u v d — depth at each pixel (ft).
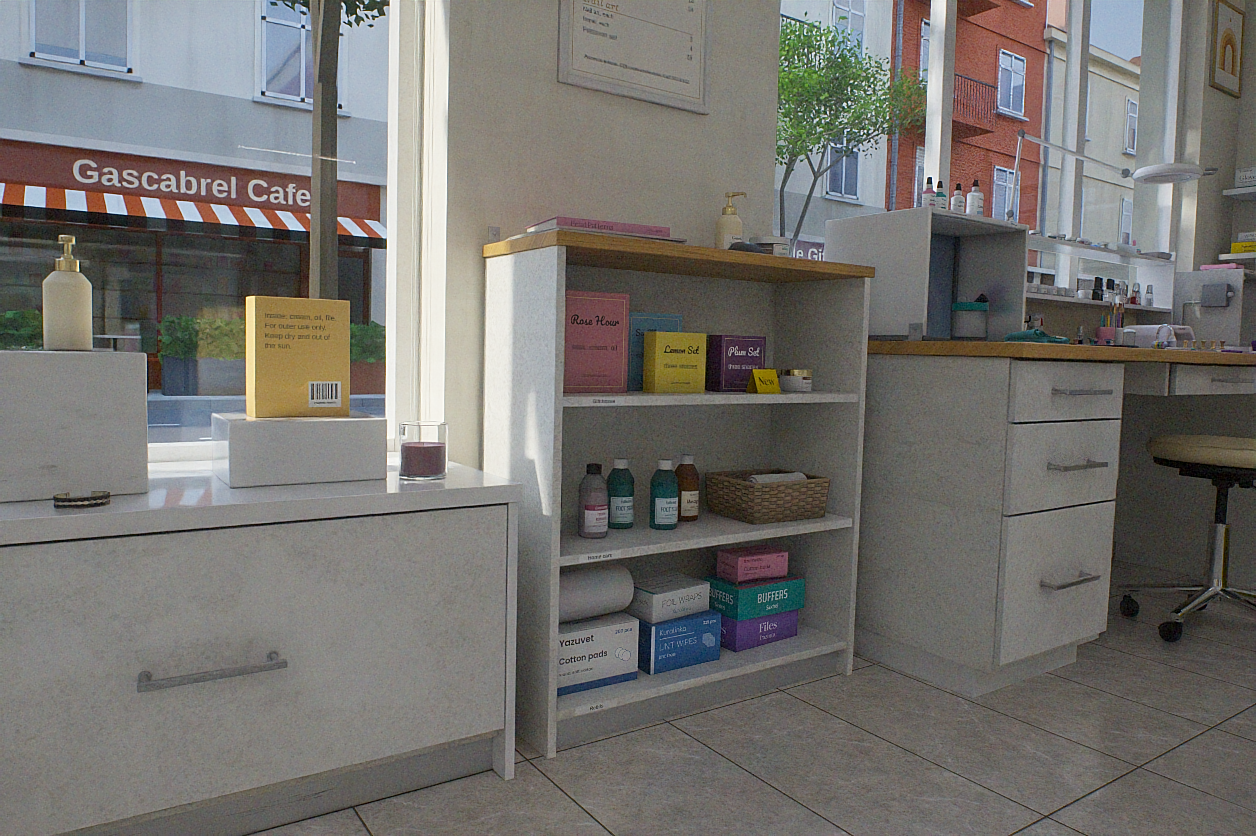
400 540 4.251
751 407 6.868
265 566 3.899
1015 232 7.021
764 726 5.467
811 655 6.165
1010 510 5.714
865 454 6.710
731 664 5.825
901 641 6.452
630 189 6.159
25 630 3.394
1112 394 6.368
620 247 4.944
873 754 5.110
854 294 6.249
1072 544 6.201
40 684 3.435
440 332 5.513
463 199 5.456
